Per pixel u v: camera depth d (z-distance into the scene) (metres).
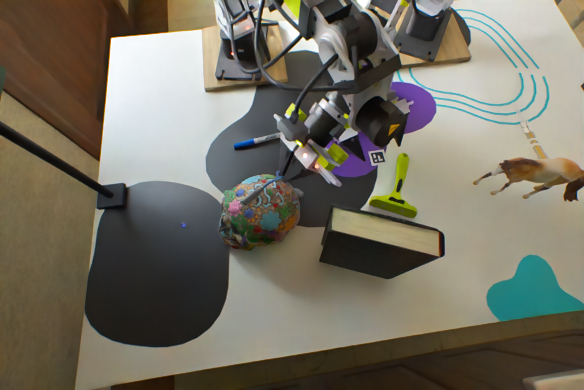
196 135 0.742
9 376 0.790
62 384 0.944
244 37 0.735
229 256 0.636
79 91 1.261
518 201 0.680
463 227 0.658
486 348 1.116
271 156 0.721
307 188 0.691
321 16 0.381
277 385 1.102
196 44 0.848
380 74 0.382
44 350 0.899
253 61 0.793
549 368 0.769
